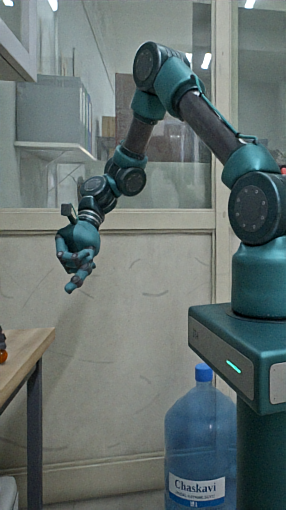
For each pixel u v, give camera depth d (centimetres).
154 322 158.7
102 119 489.7
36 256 150.1
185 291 161.0
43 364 150.9
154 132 178.4
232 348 62.4
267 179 71.9
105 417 155.4
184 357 161.1
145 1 439.2
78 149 214.5
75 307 153.0
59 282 151.8
